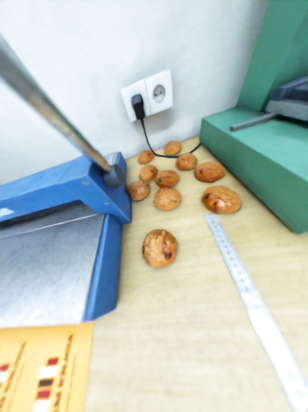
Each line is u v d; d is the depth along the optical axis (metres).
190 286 0.168
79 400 0.132
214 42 0.274
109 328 0.165
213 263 0.178
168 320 0.153
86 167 0.154
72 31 0.244
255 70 0.258
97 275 0.151
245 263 0.167
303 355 0.111
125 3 0.225
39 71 0.284
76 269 0.161
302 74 0.225
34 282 0.167
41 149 0.440
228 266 0.170
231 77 0.326
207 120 0.327
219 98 0.363
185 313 0.152
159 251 0.183
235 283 0.156
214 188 0.232
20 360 0.170
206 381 0.117
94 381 0.138
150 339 0.147
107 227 0.200
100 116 0.372
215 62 0.300
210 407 0.108
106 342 0.156
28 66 0.277
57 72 0.288
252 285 0.150
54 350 0.166
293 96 0.209
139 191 0.299
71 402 0.133
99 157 0.142
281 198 0.173
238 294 0.149
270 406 0.101
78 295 0.139
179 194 0.263
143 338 0.149
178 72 0.308
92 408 0.126
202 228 0.217
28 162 0.479
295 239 0.168
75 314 0.127
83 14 0.230
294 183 0.152
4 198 0.170
